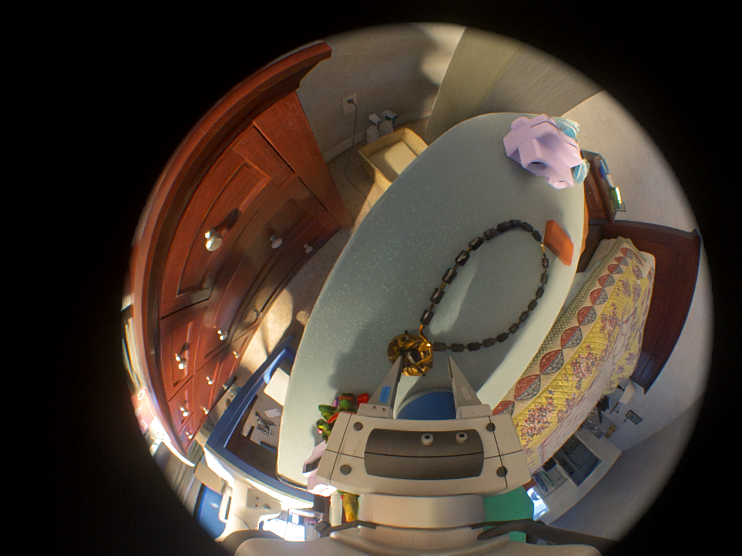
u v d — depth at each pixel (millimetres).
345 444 76
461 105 240
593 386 552
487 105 208
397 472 59
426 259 171
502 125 119
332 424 144
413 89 274
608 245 647
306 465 180
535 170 122
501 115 109
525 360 273
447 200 154
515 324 224
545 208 184
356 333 177
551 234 184
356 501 85
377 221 146
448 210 158
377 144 504
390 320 183
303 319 844
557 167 99
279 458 215
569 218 203
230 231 140
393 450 65
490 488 50
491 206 166
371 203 743
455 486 55
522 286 216
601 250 703
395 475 59
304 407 189
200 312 160
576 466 3124
